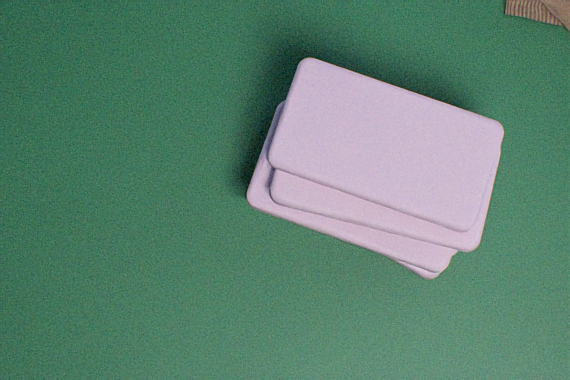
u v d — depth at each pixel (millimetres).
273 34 1097
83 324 1069
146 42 1095
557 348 1071
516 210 1083
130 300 1071
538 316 1073
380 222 1028
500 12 1102
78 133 1086
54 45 1094
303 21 1099
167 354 1067
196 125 1088
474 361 1069
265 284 1074
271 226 1079
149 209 1080
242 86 1092
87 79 1091
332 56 1096
